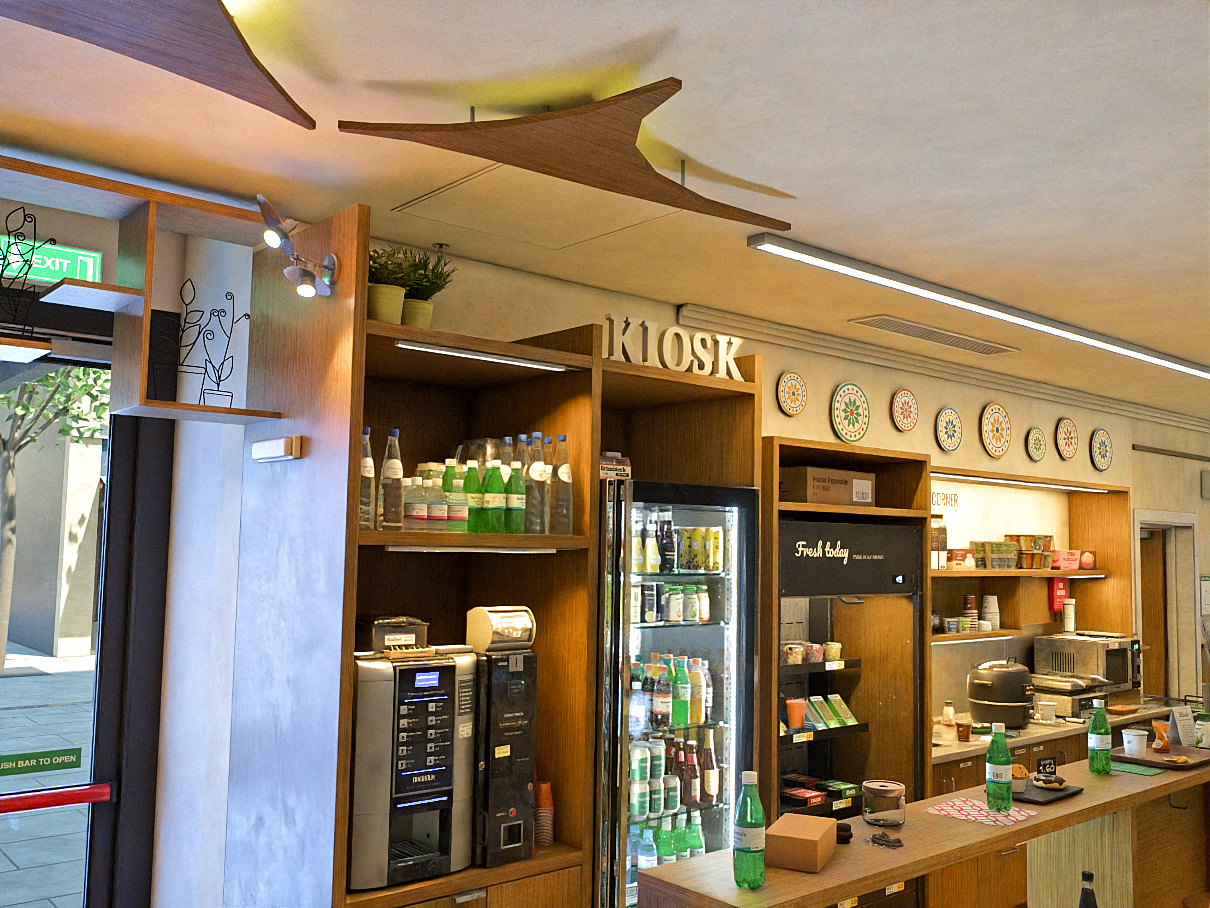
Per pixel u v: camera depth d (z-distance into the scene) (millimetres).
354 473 2932
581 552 3486
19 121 2801
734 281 4352
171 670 3850
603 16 2182
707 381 3857
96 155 3042
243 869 3266
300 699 3047
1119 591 6787
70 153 3030
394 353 3298
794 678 5024
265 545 3300
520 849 3261
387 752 2992
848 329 5265
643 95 2337
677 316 4797
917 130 2745
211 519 3653
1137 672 6588
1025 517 6703
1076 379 6656
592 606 3459
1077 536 7015
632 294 4614
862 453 4425
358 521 2933
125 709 3836
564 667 3514
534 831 3450
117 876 3788
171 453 3979
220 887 3390
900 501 4816
